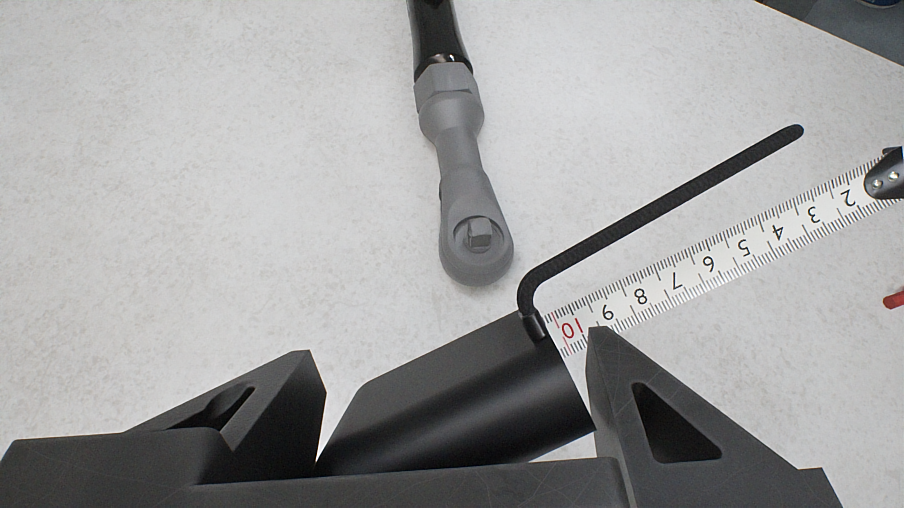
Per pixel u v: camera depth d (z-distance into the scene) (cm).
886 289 33.5
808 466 28.8
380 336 30.6
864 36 51.2
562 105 38.2
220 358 29.7
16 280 30.9
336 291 31.6
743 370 30.8
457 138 32.6
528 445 11.2
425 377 13.6
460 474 7.4
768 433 29.4
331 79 38.2
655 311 15.5
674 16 42.6
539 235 33.8
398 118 37.1
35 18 39.3
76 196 33.4
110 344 29.7
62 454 8.1
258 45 39.2
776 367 31.0
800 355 31.4
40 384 28.6
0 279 30.9
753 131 38.2
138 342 29.8
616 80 39.5
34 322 30.0
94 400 28.4
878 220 35.6
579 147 36.8
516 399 11.1
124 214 33.0
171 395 28.7
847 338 32.0
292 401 11.4
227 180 34.4
